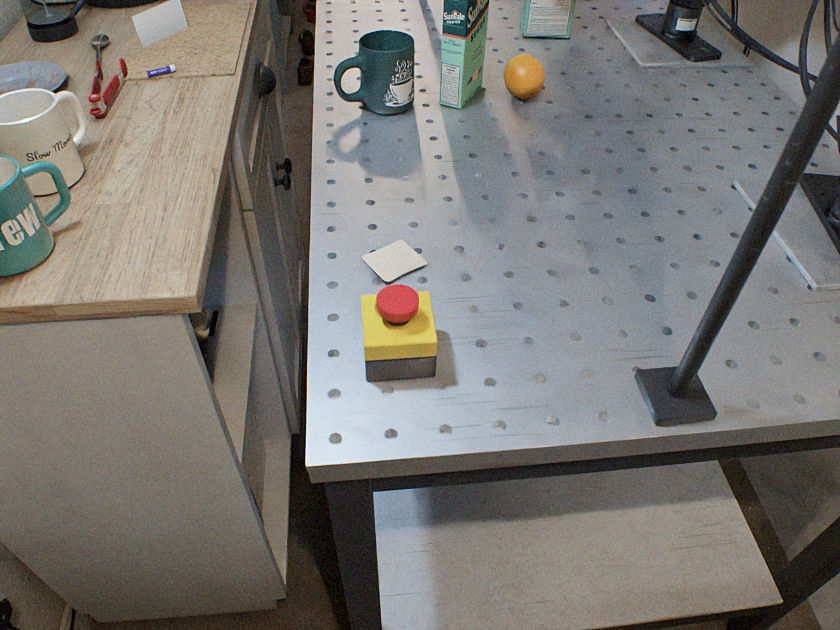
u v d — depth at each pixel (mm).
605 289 712
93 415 739
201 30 1044
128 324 637
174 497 894
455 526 1152
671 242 773
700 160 905
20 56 980
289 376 1346
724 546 1132
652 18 1232
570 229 786
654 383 604
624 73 1096
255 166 1052
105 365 678
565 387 614
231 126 843
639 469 1241
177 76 928
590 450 584
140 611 1209
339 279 714
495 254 749
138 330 645
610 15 1284
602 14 1286
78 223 686
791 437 611
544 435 576
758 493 1465
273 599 1209
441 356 638
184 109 864
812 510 1435
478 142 923
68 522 917
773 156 919
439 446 565
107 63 962
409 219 792
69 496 865
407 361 597
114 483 852
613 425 584
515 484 1214
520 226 787
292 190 1647
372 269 726
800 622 1259
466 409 594
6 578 981
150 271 635
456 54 928
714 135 956
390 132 937
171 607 1192
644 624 1055
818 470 1509
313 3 3520
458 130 945
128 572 1061
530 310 686
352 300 691
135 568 1052
